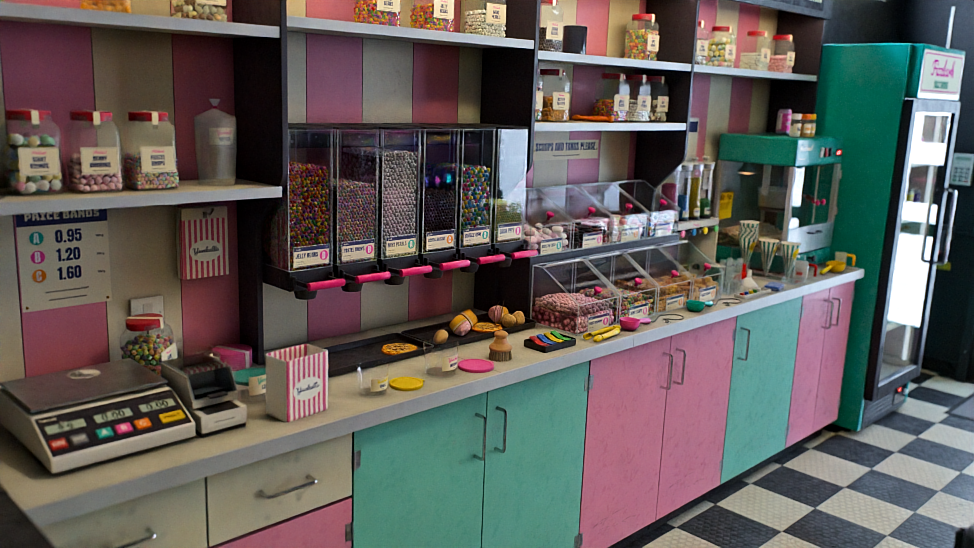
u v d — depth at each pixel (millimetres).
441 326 2833
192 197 2040
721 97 4077
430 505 2360
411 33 2414
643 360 2992
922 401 4985
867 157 4199
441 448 2351
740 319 3444
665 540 3306
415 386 2255
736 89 4161
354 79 2593
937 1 5300
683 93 3465
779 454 4105
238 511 1923
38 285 2057
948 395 5107
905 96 4068
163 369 2004
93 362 2183
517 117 2861
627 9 3461
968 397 5073
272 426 1980
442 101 2855
